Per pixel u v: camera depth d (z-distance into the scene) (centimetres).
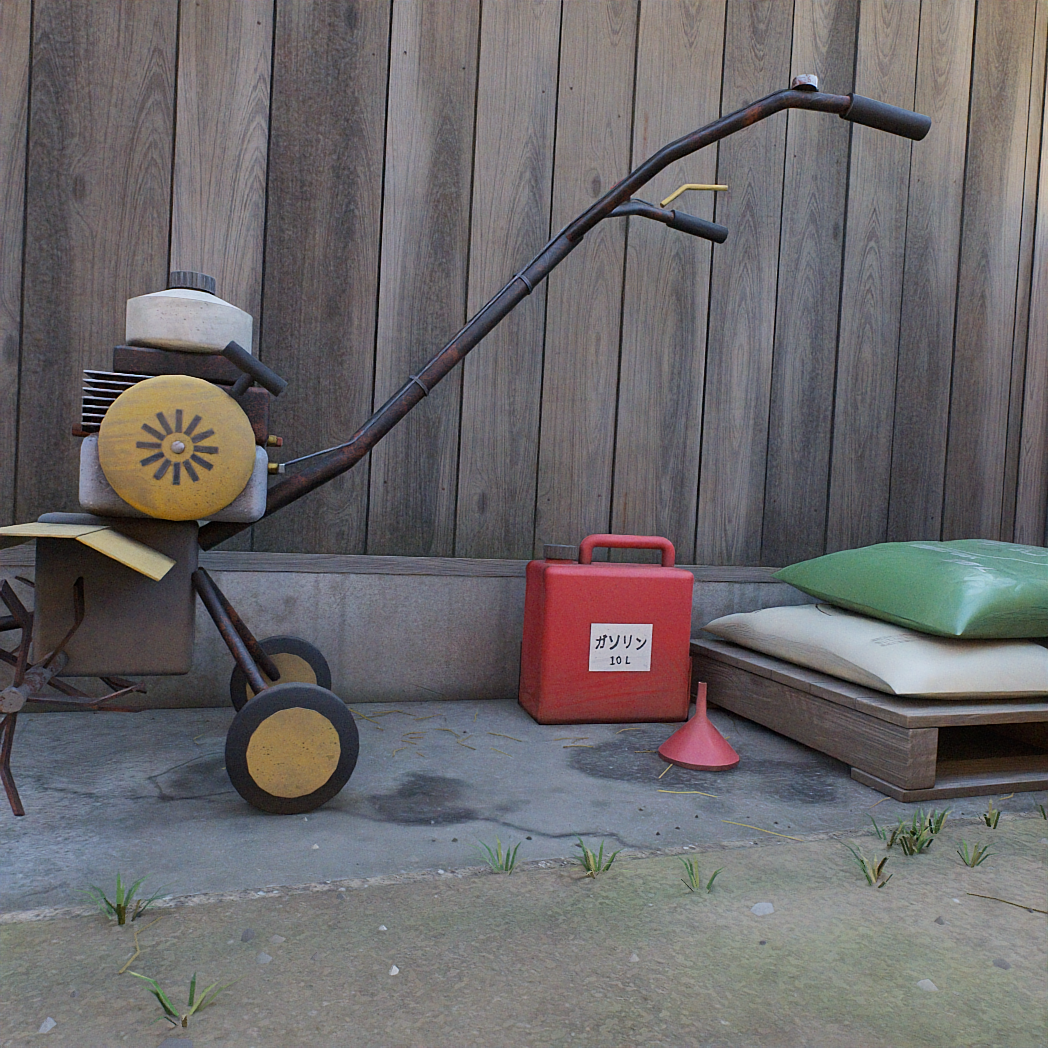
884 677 115.9
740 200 167.7
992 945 72.7
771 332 171.6
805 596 177.1
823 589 143.2
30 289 126.8
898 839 96.1
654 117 160.6
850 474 179.7
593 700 139.3
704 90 164.1
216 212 135.5
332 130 140.9
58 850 81.8
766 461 173.2
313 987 61.2
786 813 102.7
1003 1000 64.3
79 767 105.9
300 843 86.3
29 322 127.0
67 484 129.7
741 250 168.3
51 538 97.6
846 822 100.7
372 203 143.6
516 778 110.5
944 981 66.6
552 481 157.1
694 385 166.2
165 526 101.7
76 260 129.2
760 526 172.5
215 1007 58.3
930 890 83.1
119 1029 55.4
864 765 116.4
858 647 124.2
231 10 134.9
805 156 172.8
